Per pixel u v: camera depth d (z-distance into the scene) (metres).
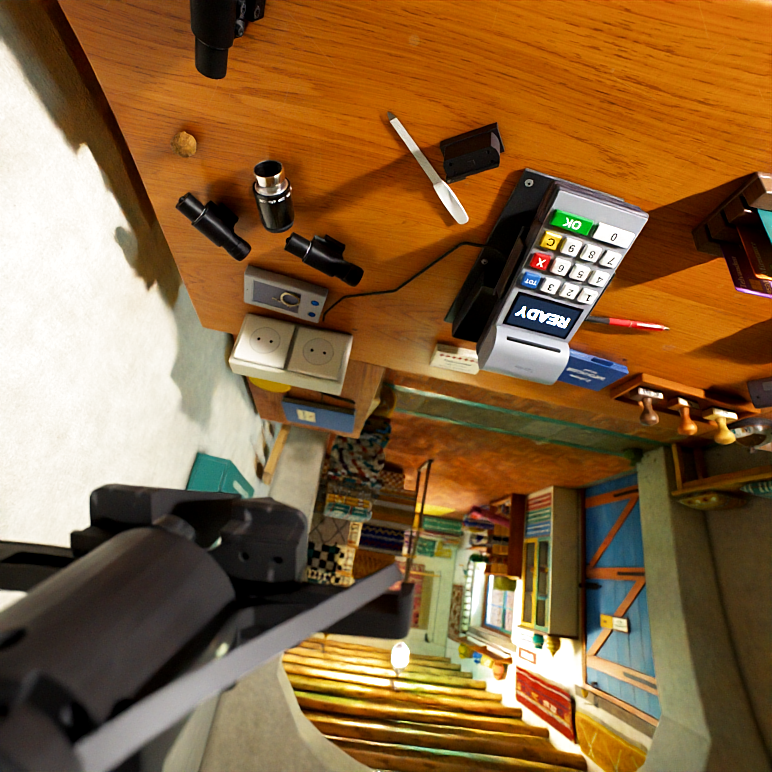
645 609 3.384
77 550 0.138
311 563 4.310
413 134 0.357
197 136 0.387
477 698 5.349
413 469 5.132
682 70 0.275
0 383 0.385
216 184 0.443
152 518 0.149
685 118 0.301
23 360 0.408
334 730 3.421
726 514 2.848
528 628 4.478
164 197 0.470
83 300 0.485
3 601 0.448
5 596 0.449
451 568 8.511
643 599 3.433
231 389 1.275
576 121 0.318
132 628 0.086
